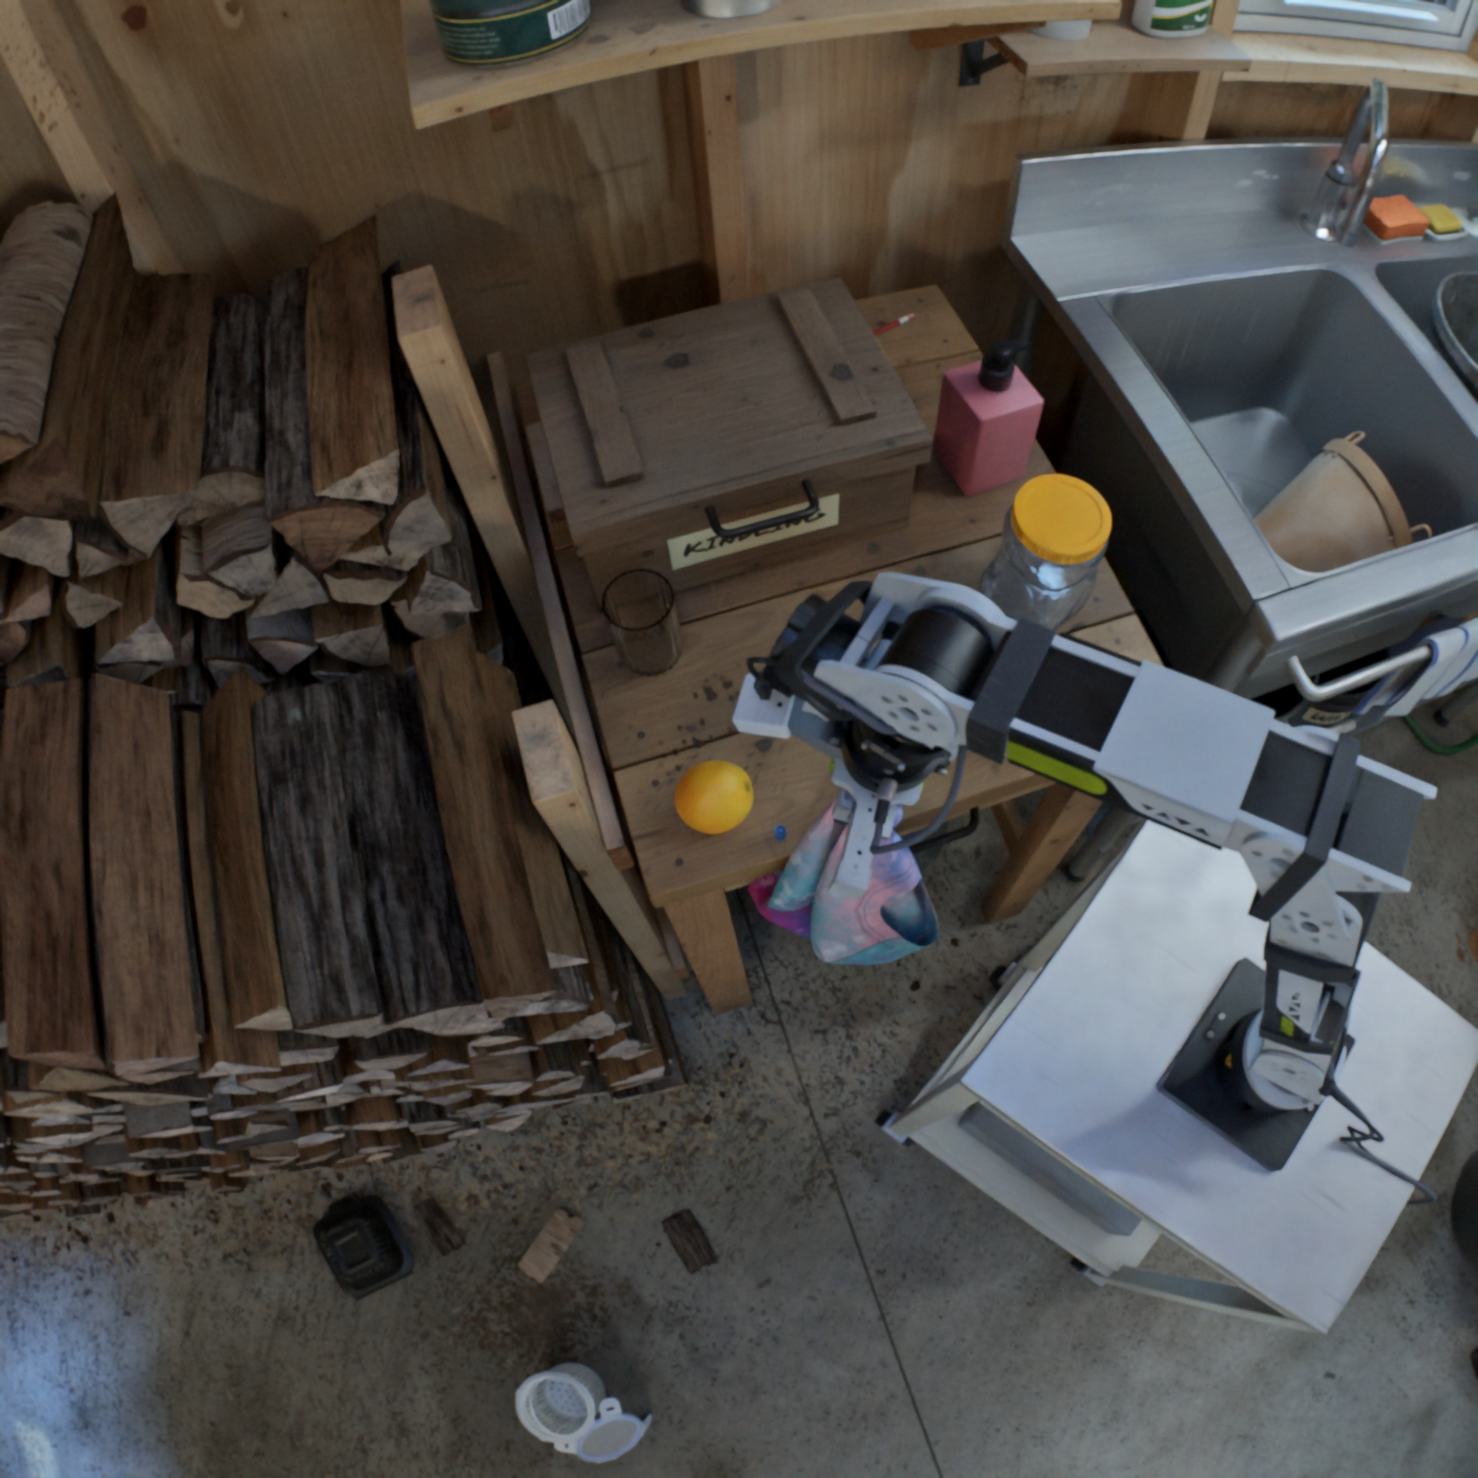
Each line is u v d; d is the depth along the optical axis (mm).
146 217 847
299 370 839
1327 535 1143
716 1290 1460
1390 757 1810
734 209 1065
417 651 926
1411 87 1064
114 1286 1425
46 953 654
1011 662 524
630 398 959
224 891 815
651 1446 1339
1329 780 448
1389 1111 767
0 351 606
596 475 919
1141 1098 795
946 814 586
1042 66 884
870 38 984
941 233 1289
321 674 981
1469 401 1061
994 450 1034
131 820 768
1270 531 1188
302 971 767
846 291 1018
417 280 804
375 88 863
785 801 950
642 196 1106
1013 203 1133
